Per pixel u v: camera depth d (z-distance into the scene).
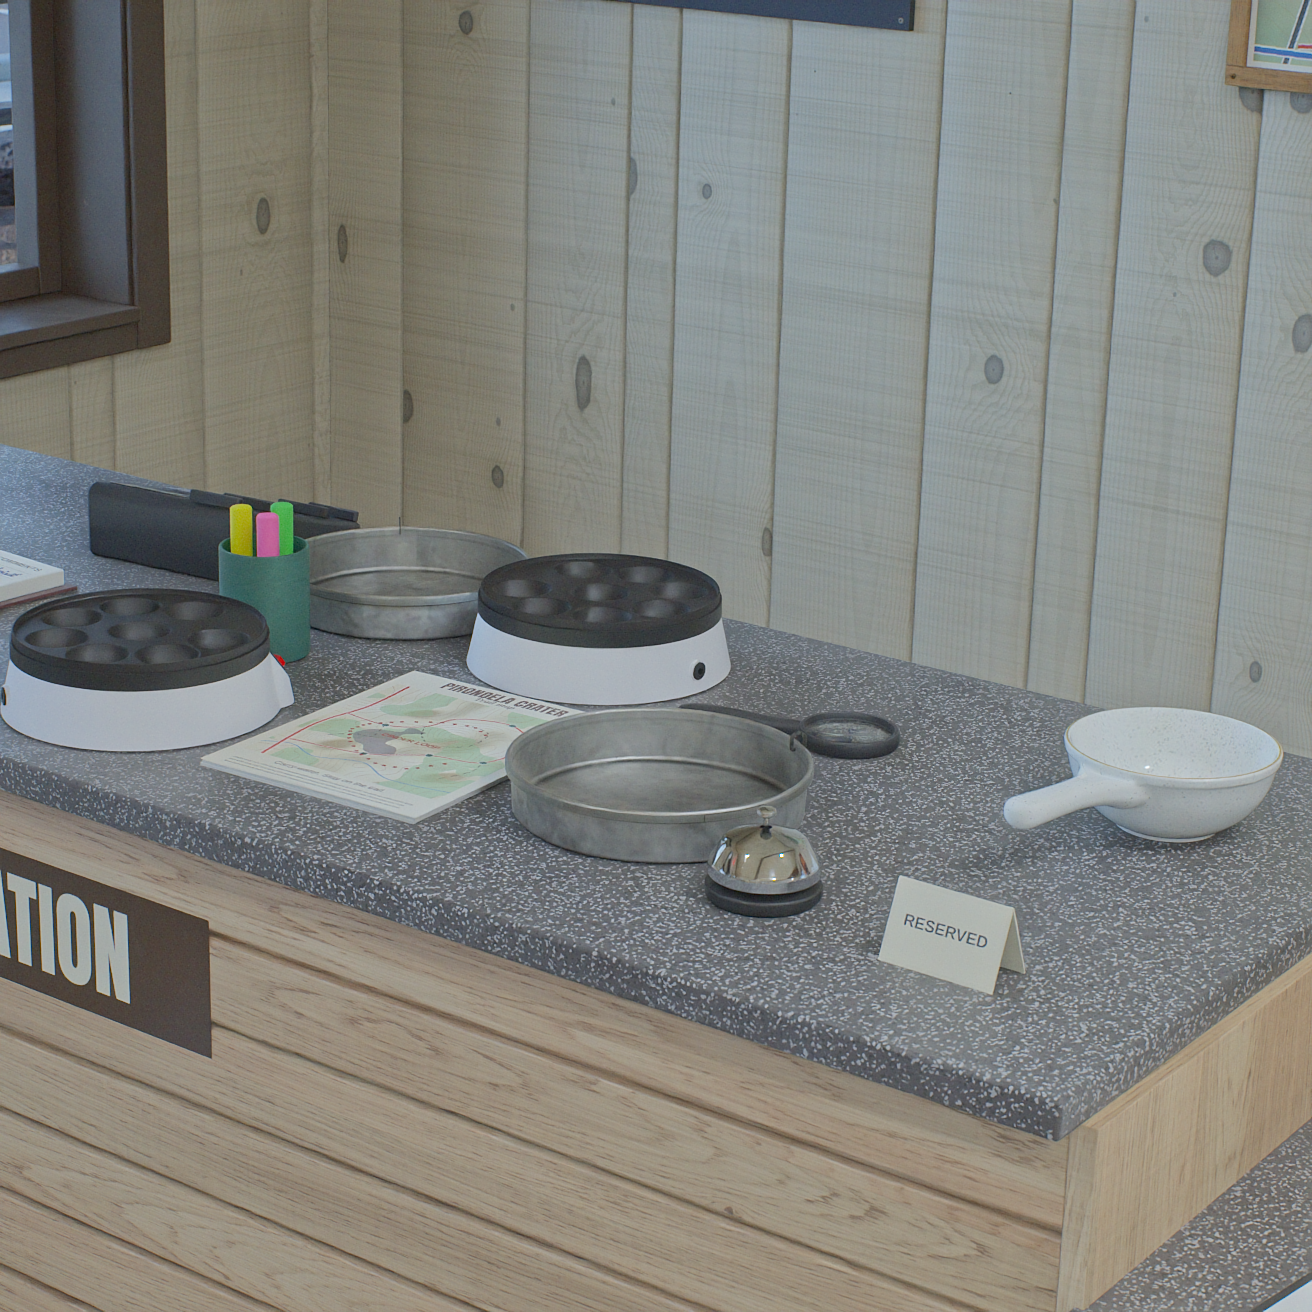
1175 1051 1.987
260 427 4.223
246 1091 2.363
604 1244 2.169
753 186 3.804
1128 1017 1.976
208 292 4.082
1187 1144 2.012
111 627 2.505
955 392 3.698
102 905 2.413
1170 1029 1.972
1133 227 3.498
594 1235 2.172
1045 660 3.712
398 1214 2.292
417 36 4.073
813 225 3.764
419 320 4.193
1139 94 3.453
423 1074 2.239
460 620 2.712
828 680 2.630
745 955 2.057
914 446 3.752
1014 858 2.241
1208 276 3.456
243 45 4.038
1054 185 3.547
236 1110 2.376
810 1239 2.050
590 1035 2.127
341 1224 2.334
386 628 2.698
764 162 3.785
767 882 2.111
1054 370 3.607
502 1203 2.221
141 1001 2.413
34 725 2.431
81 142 3.938
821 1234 2.043
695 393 3.936
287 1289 2.391
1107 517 3.612
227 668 2.436
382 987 2.243
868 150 3.689
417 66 4.086
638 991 2.043
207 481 4.158
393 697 2.538
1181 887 2.194
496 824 2.280
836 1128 2.013
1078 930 2.113
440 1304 2.288
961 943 2.022
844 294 3.761
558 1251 2.209
